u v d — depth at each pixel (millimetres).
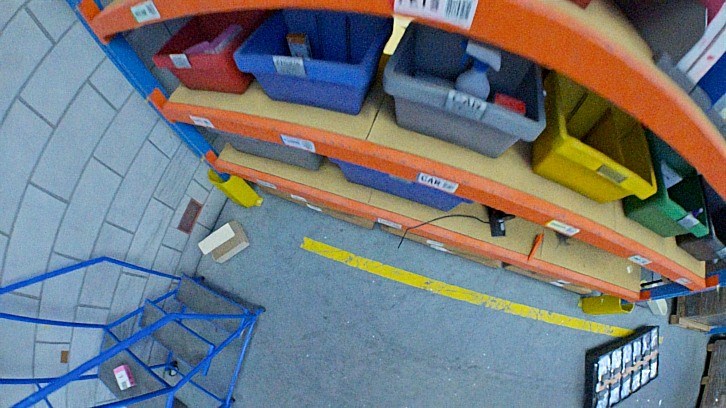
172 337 1038
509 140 602
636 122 528
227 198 1836
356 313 1562
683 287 664
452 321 1529
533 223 1163
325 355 1474
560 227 686
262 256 1688
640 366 1139
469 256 1587
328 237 1727
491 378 1385
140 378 740
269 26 658
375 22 658
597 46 217
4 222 310
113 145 792
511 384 1358
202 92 844
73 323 612
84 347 709
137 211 1035
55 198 549
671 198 595
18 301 361
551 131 537
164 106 837
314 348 1489
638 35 252
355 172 1105
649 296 905
